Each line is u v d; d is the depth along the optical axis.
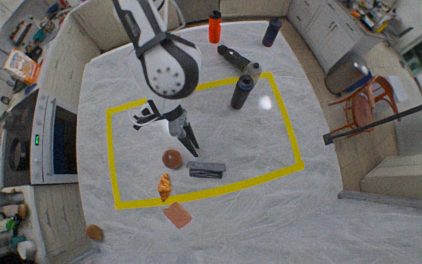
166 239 0.558
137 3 0.169
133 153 0.668
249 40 0.833
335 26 1.147
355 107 1.094
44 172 0.671
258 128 0.683
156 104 0.358
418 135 0.955
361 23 0.846
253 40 0.833
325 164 0.621
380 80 0.844
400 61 1.887
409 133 1.126
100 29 1.465
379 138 1.411
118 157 0.664
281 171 0.626
